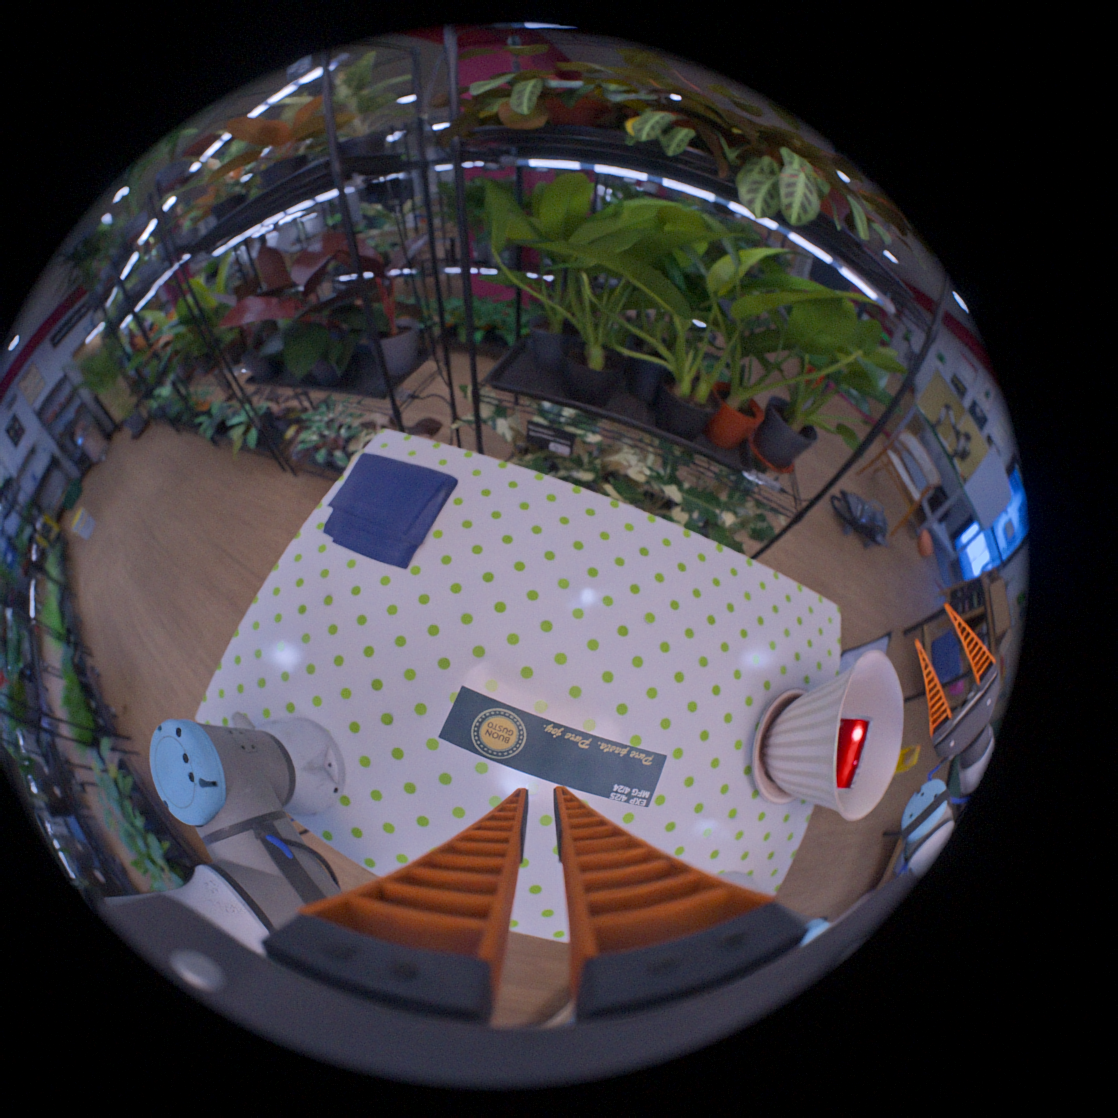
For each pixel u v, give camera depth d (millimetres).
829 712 181
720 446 688
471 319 603
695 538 446
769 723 303
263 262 623
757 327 421
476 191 992
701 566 424
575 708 347
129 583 1323
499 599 413
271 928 75
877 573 1208
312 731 308
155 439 2114
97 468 2197
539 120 164
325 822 278
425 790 306
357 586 425
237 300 674
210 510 1548
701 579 415
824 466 1642
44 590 1283
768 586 403
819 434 1834
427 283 3152
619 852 54
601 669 367
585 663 371
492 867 56
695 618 389
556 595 413
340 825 279
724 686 343
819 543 1332
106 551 1468
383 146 306
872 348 207
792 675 335
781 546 1331
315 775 265
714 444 699
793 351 390
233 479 1653
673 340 625
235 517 1506
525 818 90
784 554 1308
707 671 355
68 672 711
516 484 497
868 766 148
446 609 408
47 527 1506
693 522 873
